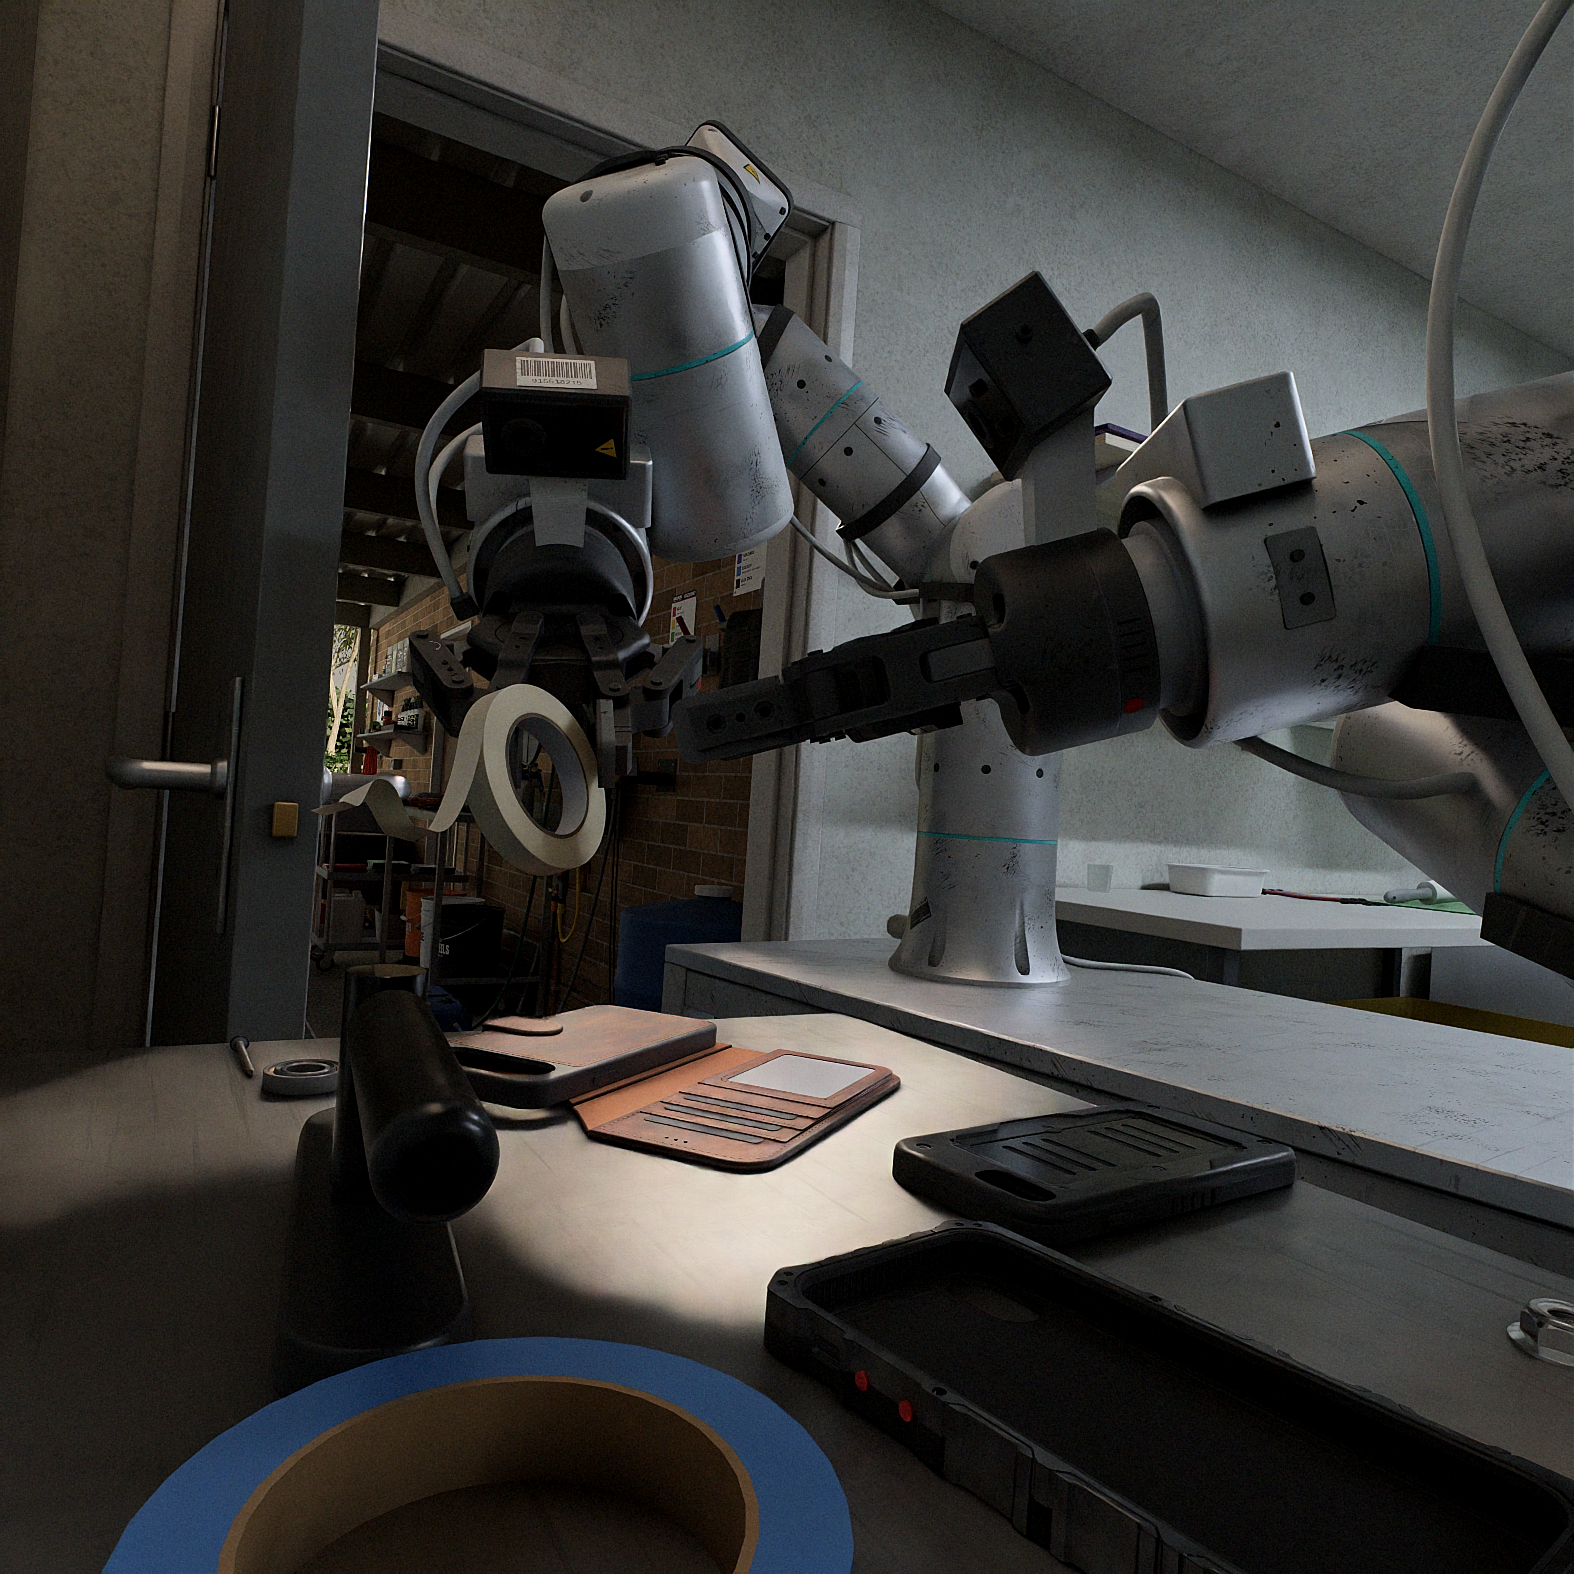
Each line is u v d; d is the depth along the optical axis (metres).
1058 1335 0.256
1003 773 0.893
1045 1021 0.736
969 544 0.882
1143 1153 0.380
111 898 1.318
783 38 1.793
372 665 9.764
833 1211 0.335
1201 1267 0.310
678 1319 0.259
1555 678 0.333
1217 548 0.342
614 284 0.569
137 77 1.328
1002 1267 0.289
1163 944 2.307
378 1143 0.176
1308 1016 0.830
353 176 0.611
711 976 0.943
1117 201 2.197
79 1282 0.257
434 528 0.557
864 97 1.877
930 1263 0.286
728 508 0.642
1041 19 1.965
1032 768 0.898
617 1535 0.182
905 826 1.950
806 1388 0.232
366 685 8.452
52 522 1.292
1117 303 2.202
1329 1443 0.218
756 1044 0.561
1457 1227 0.471
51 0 1.283
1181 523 0.348
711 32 1.725
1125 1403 0.228
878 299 1.900
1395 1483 0.206
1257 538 0.341
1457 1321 0.286
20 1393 0.211
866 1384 0.221
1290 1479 0.205
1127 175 2.210
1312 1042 0.724
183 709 1.186
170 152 1.336
